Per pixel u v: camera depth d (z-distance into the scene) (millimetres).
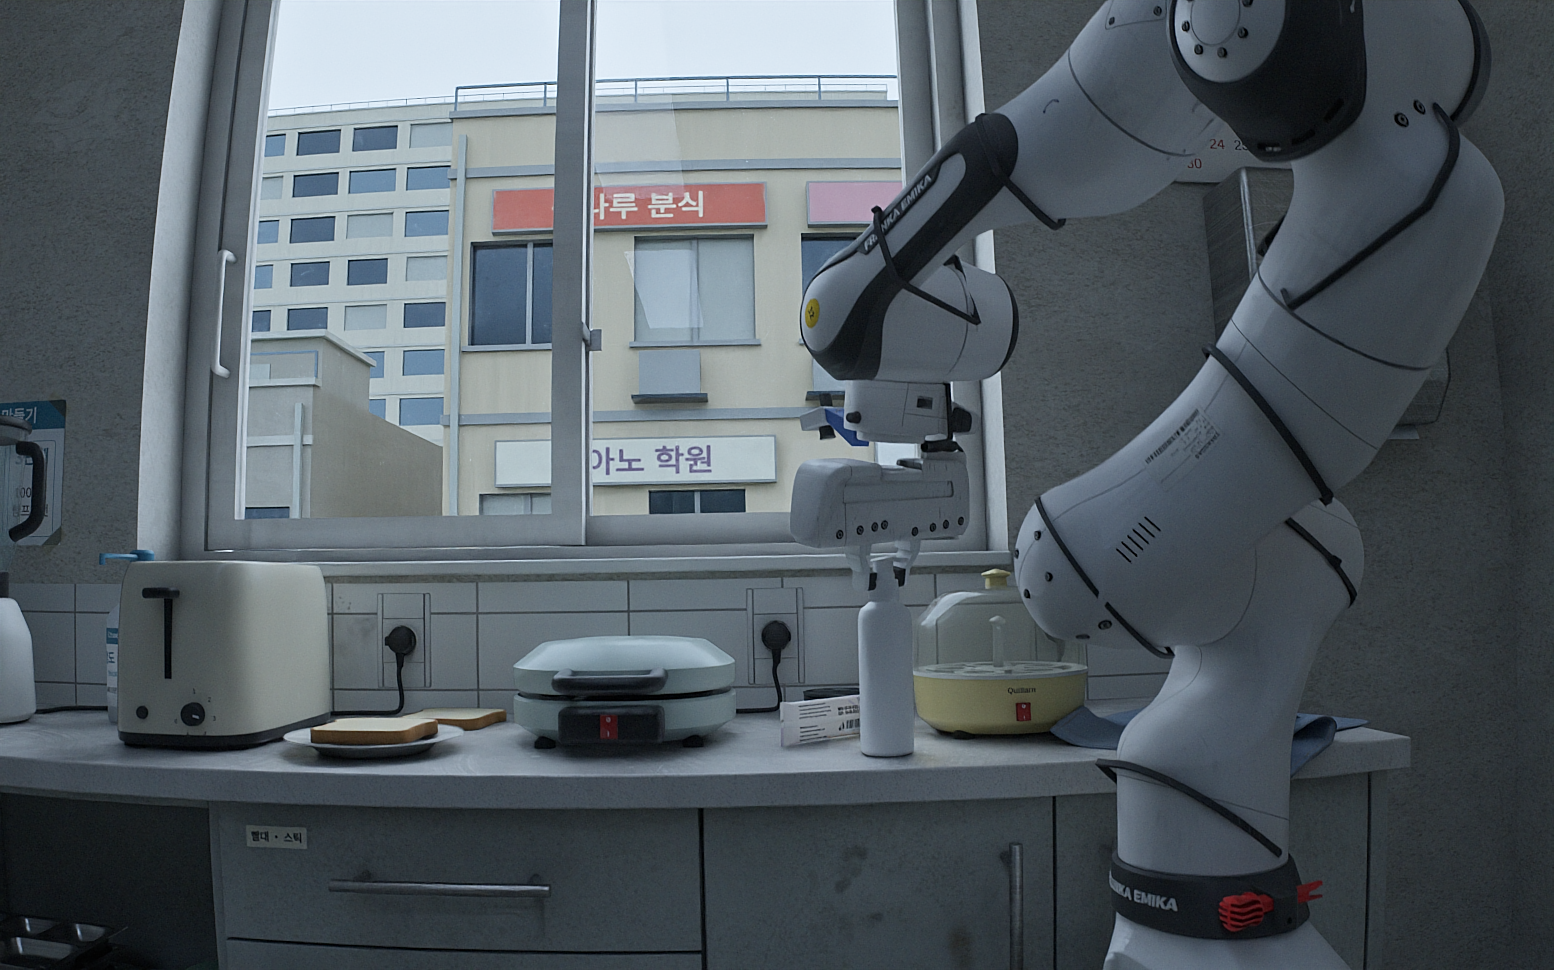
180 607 964
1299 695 617
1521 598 1342
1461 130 1419
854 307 767
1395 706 1340
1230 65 465
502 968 888
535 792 864
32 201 1376
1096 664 1334
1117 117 607
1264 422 537
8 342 1356
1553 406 1269
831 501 888
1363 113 459
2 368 1353
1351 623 1350
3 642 1060
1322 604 622
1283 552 613
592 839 900
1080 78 616
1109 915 900
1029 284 1384
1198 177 1392
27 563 1329
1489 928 1313
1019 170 653
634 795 865
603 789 865
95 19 1403
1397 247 463
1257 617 617
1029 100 655
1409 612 1352
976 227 692
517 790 864
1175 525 573
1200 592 586
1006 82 1410
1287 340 516
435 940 889
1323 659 1345
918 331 792
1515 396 1350
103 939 1097
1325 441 526
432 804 861
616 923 894
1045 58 1414
